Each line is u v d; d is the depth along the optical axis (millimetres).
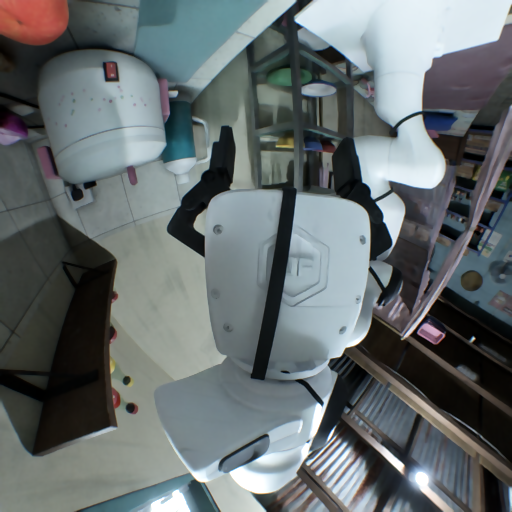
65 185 325
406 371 1238
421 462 580
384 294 351
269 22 104
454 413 670
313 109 686
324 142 664
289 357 89
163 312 808
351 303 86
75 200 337
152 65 163
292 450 76
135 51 115
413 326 705
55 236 325
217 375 108
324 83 441
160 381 811
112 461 164
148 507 155
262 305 87
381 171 288
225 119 544
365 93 718
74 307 321
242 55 393
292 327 87
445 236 1669
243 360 90
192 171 588
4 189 131
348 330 88
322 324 86
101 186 412
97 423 125
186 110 364
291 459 82
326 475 735
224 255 88
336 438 1023
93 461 130
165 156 427
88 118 126
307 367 88
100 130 148
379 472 643
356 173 93
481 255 1329
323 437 110
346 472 720
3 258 128
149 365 794
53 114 98
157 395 77
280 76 453
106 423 129
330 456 880
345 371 1683
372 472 660
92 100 115
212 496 328
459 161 842
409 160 218
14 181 155
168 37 109
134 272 633
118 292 619
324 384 93
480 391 661
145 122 198
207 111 489
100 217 456
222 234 88
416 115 163
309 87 534
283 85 508
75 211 385
